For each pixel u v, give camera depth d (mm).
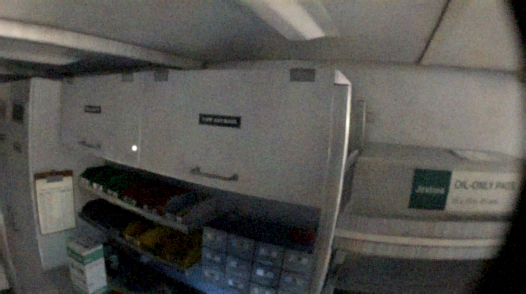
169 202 1020
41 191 1146
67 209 1270
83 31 685
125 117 969
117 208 1381
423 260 488
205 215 1036
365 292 435
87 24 620
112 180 1217
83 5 486
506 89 522
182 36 743
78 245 1050
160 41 810
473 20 312
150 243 1101
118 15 561
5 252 1601
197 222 964
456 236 312
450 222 325
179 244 1077
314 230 883
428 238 344
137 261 1291
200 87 798
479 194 311
